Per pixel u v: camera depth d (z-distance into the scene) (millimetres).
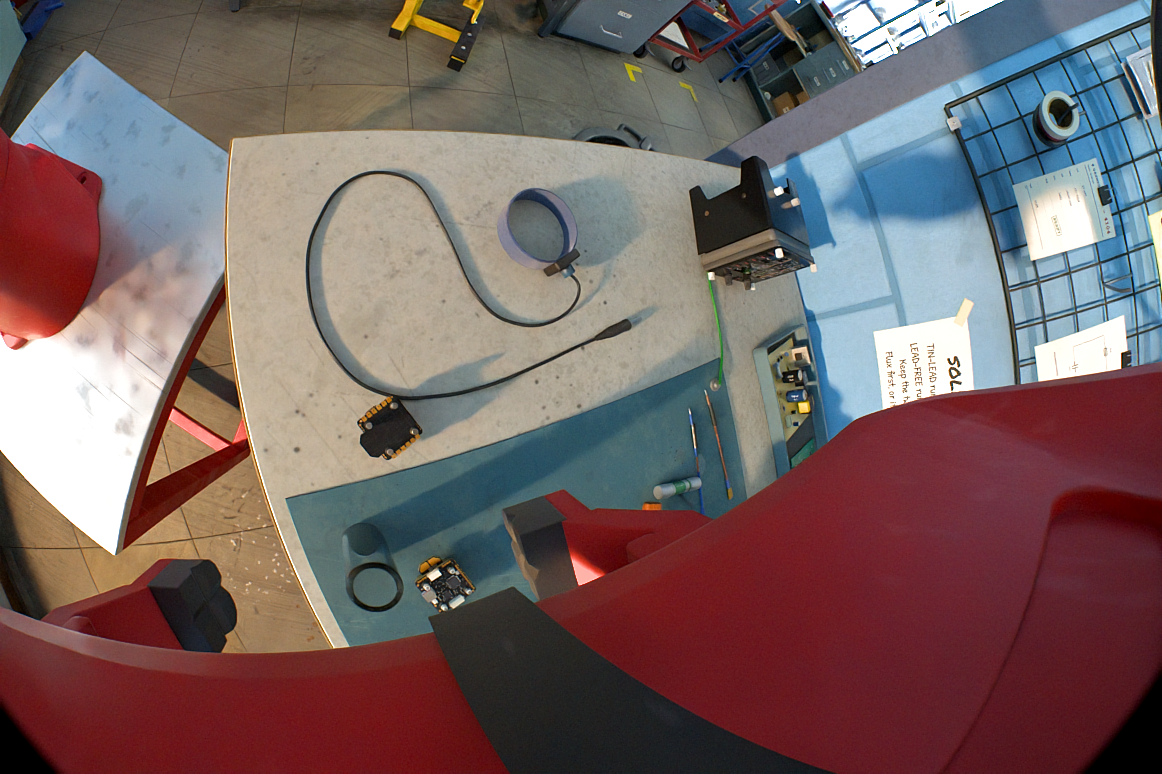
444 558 220
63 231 130
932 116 355
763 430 436
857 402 508
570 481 284
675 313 391
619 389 332
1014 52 225
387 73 1094
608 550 59
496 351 280
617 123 1630
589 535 62
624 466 314
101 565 331
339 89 993
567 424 295
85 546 317
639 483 318
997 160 291
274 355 198
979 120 299
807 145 535
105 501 140
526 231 318
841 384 531
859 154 461
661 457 337
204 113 740
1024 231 275
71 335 151
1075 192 190
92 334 166
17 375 100
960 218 352
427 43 1200
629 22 1490
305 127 918
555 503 74
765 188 367
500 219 298
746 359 443
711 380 395
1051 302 248
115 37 519
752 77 2576
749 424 422
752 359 451
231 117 790
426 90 1160
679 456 349
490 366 275
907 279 430
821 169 516
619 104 1675
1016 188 263
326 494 193
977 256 338
